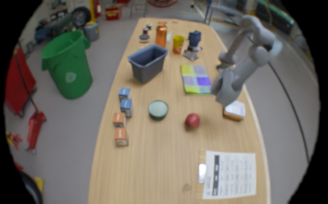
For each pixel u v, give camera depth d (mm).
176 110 709
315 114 1954
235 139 629
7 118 1382
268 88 2200
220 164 552
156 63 764
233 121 690
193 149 596
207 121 682
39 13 2331
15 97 1223
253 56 388
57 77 1389
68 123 1542
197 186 496
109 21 3456
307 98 2266
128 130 630
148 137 618
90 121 1593
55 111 1622
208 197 466
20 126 1373
